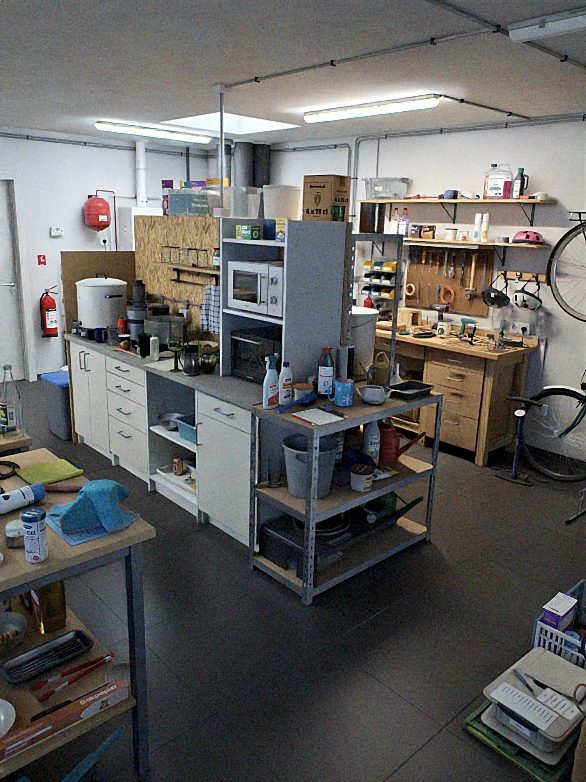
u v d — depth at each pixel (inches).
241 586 123.20
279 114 192.00
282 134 237.12
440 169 208.86
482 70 129.33
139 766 80.55
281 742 86.78
